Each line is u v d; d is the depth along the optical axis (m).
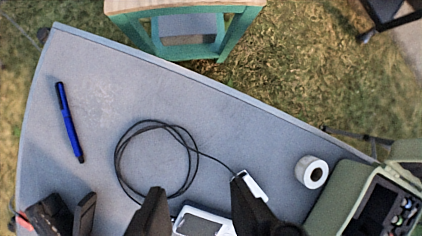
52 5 0.718
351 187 0.231
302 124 0.278
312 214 0.283
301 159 0.280
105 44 0.236
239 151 0.272
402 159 0.165
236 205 0.077
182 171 0.266
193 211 0.246
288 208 0.292
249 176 0.253
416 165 0.169
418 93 1.019
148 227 0.055
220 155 0.269
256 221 0.054
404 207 0.240
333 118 0.937
